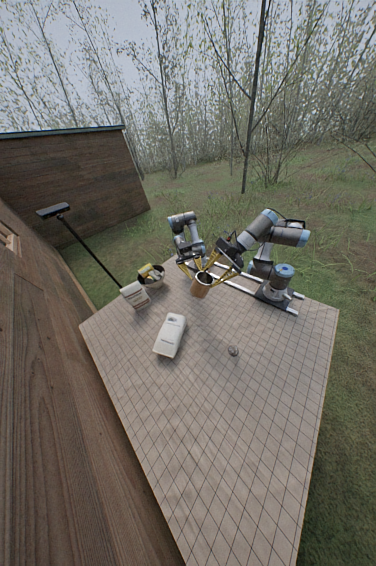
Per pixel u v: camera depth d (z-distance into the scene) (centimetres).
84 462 37.4
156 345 65.0
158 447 46.8
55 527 25.6
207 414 50.7
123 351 72.5
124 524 34.3
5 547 20.5
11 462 27.2
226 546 33.7
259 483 39.1
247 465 41.5
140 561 31.5
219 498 38.4
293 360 58.3
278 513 35.6
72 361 66.6
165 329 68.6
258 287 88.8
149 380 61.3
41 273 129.4
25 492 26.0
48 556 22.9
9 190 296.4
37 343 57.3
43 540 23.7
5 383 36.8
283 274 64.7
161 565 33.8
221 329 72.8
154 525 39.9
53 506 27.4
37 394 41.5
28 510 24.8
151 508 43.0
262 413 48.7
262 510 36.2
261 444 43.9
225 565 32.2
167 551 37.5
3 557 19.9
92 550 27.0
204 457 43.8
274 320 71.8
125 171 441.8
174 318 72.4
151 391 58.3
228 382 56.4
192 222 81.9
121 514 35.4
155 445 47.2
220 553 33.2
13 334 50.8
